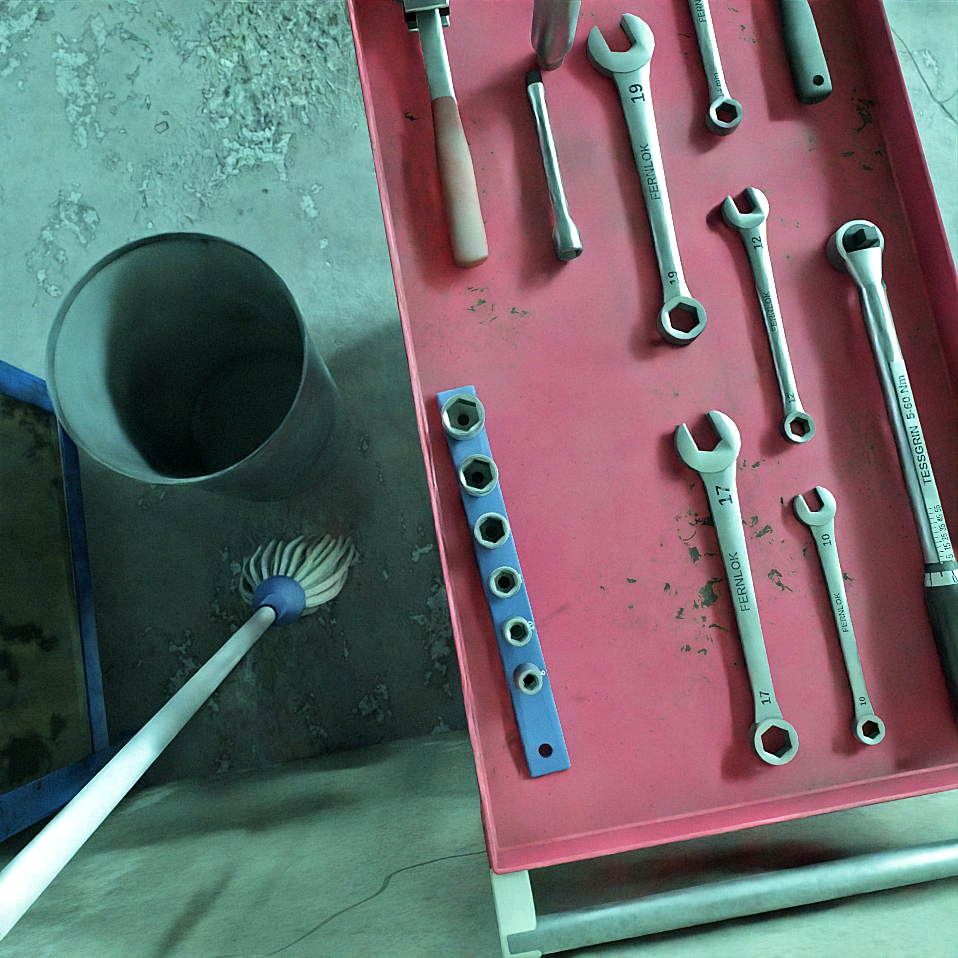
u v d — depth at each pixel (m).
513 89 0.528
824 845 0.530
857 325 0.507
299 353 1.241
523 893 0.433
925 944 0.391
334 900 0.587
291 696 1.199
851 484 0.492
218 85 1.339
